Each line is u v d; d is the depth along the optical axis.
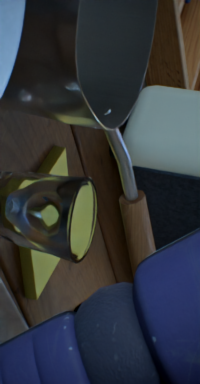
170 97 0.812
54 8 0.480
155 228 0.850
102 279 0.848
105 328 0.102
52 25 0.483
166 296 0.099
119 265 0.896
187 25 1.065
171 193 0.802
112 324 0.102
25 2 0.488
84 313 0.105
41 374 0.103
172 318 0.099
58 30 0.480
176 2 0.899
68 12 0.474
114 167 0.839
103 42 0.617
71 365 0.102
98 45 0.617
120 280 0.907
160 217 0.835
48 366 0.103
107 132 0.584
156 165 0.787
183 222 0.828
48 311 0.721
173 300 0.099
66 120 0.539
